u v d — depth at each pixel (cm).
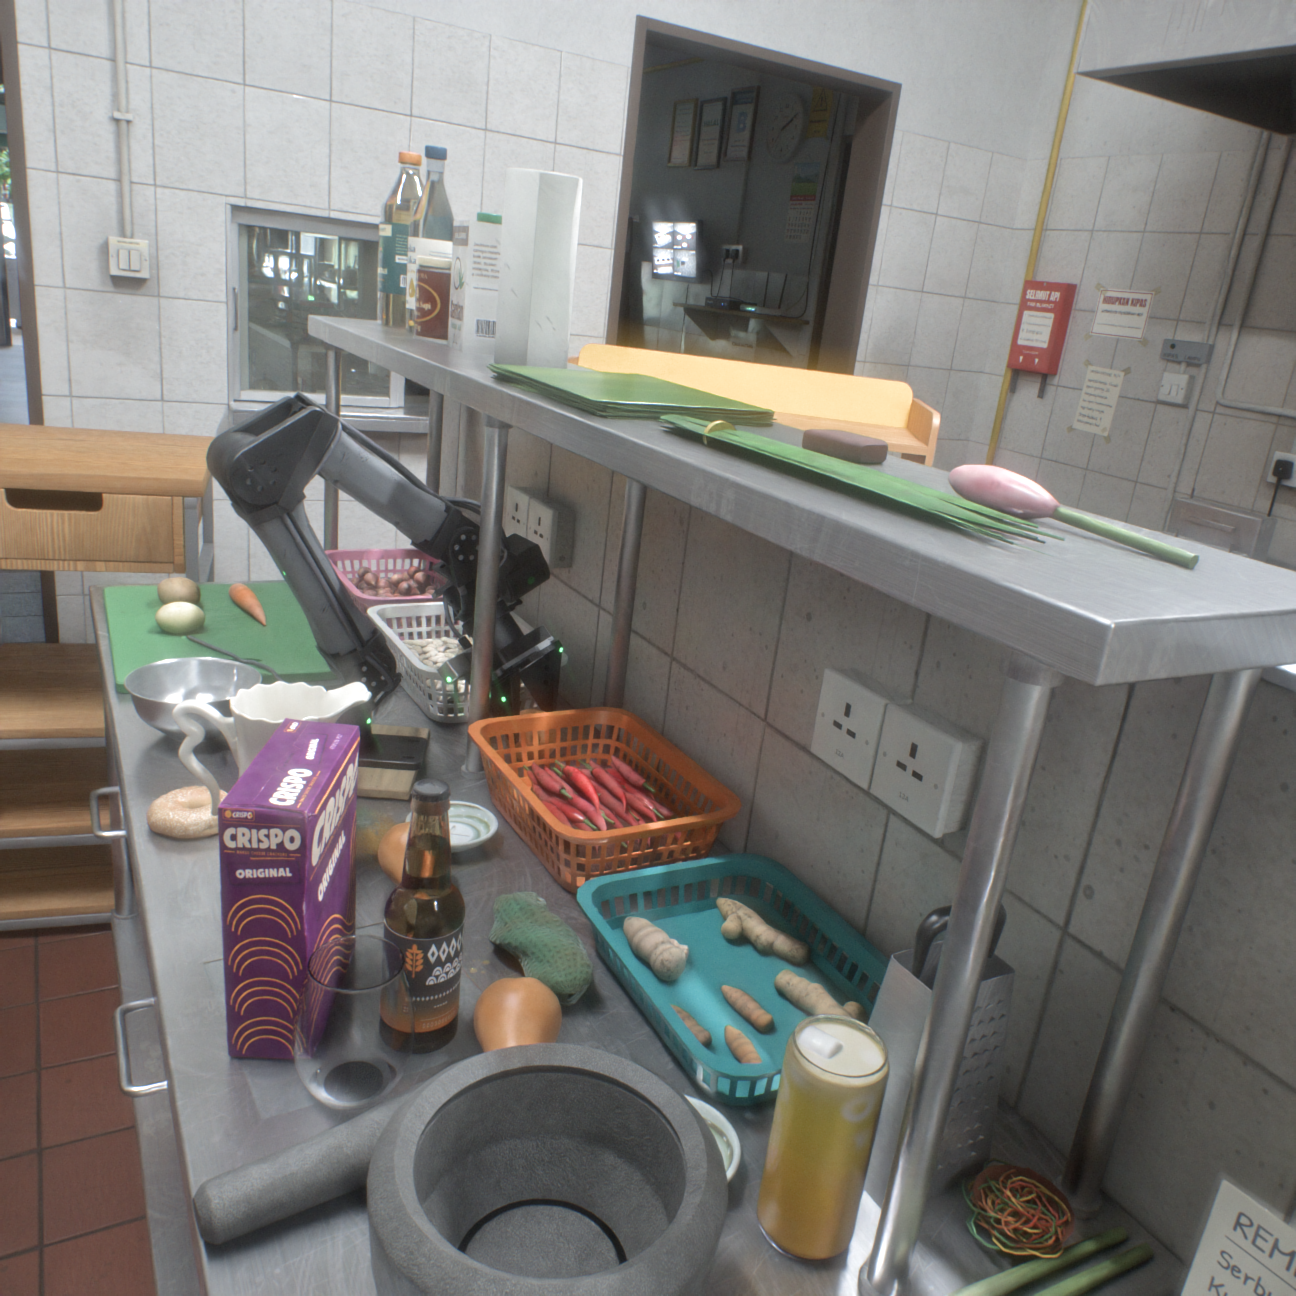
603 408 94.8
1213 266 321.6
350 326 166.0
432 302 152.5
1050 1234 71.5
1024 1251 71.5
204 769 101.5
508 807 122.7
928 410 275.2
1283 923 66.3
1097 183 354.5
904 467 86.8
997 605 52.8
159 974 89.0
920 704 92.8
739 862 108.3
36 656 243.6
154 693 133.5
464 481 190.7
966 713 88.4
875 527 61.3
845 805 102.9
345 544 307.0
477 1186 65.9
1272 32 205.9
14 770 237.7
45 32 236.3
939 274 377.0
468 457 188.1
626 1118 66.7
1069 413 369.8
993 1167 76.6
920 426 284.4
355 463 115.4
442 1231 62.8
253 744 97.6
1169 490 336.4
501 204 296.2
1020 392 387.7
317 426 110.0
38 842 217.5
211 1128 74.4
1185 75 260.6
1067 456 371.6
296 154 267.9
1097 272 356.6
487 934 99.7
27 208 244.3
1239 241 312.5
